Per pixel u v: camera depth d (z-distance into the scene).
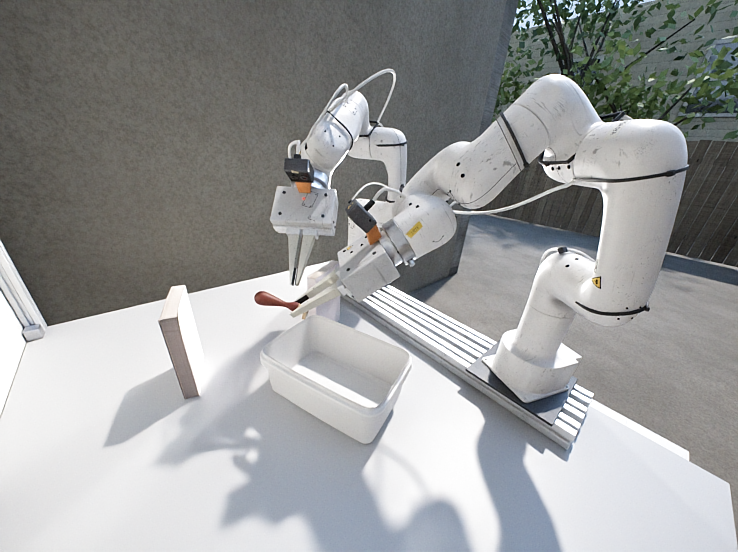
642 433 0.529
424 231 0.396
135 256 1.111
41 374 0.548
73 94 0.848
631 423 0.549
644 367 1.906
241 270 1.441
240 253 1.404
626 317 0.369
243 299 0.875
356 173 1.719
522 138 0.348
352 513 0.377
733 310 2.882
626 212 0.306
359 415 0.419
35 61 0.777
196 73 1.031
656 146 0.276
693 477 0.453
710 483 0.445
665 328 2.423
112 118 0.926
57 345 0.626
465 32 1.910
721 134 6.784
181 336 0.470
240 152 1.233
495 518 0.383
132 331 0.692
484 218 6.592
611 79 4.958
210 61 1.046
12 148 0.806
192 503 0.373
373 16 1.418
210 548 0.332
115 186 0.994
